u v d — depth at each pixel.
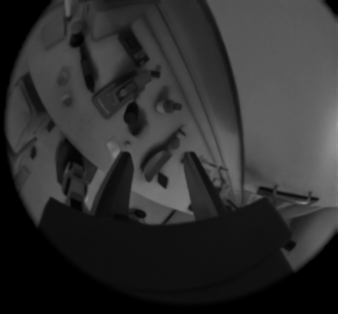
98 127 0.335
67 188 0.306
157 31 0.408
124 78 0.372
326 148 0.077
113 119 0.378
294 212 0.469
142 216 1.242
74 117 0.257
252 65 0.102
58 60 0.157
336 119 0.051
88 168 0.767
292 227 0.805
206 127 0.746
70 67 0.207
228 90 0.428
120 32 0.311
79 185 0.399
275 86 0.099
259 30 0.069
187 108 0.685
